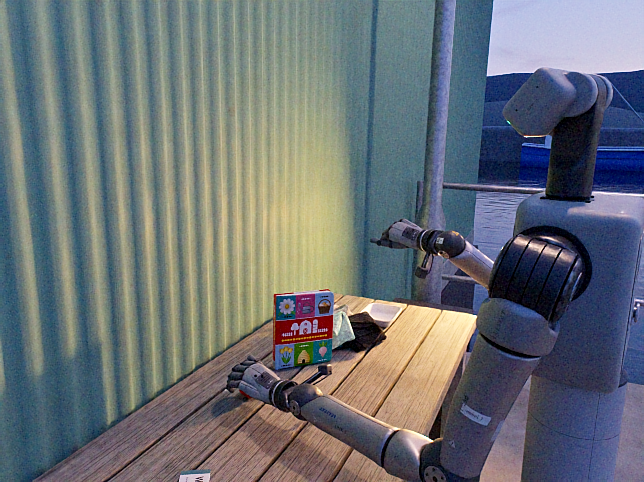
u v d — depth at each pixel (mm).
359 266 2656
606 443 917
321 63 1991
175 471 1022
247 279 1664
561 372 875
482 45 5463
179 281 1367
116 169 1122
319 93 2010
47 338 1025
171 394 1304
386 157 2882
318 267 2163
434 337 1677
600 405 898
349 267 2516
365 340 1575
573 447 921
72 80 1004
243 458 1063
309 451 1089
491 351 764
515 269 723
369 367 1464
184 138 1311
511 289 726
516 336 731
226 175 1513
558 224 810
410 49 3091
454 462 826
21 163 938
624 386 910
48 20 963
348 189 2421
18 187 928
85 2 1026
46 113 958
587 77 840
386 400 1293
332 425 1013
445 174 4427
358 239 2616
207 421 1190
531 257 720
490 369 770
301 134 1907
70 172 1030
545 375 898
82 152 1037
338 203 2308
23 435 998
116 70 1114
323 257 2217
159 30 1201
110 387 1193
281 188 1810
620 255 773
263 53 1634
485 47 5664
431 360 1515
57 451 1077
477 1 4919
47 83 960
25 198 952
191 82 1329
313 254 2133
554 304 701
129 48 1124
